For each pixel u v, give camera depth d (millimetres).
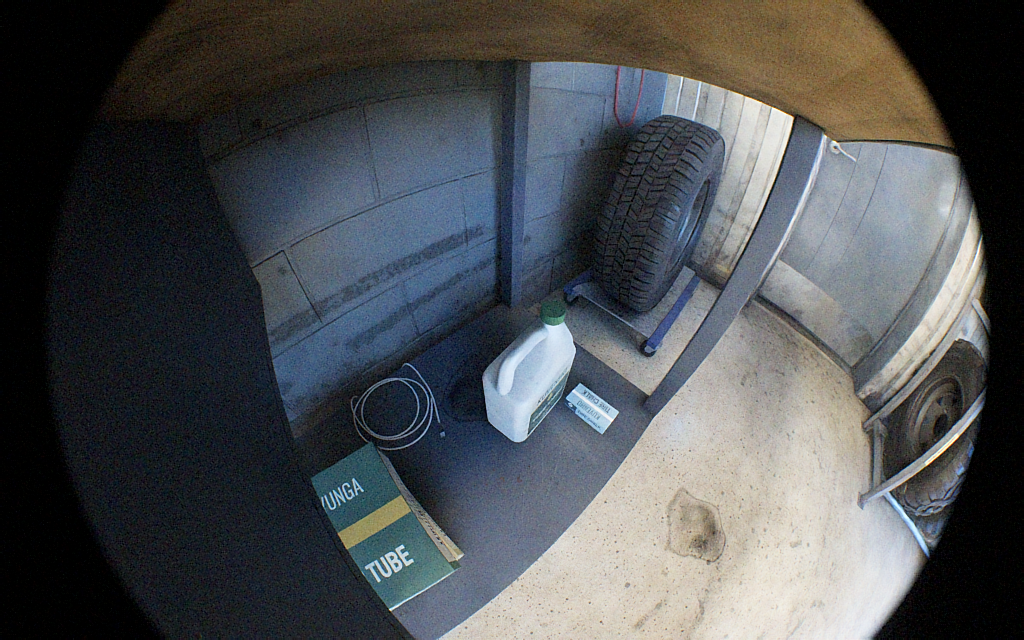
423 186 532
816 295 977
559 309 477
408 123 420
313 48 117
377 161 426
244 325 196
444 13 117
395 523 341
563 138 727
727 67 138
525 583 498
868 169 441
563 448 584
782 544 445
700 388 888
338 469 388
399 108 389
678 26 93
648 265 700
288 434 176
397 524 340
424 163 498
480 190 642
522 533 456
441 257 676
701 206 917
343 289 521
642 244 685
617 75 635
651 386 900
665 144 582
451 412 639
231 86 101
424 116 432
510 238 708
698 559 494
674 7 68
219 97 107
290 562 73
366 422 603
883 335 636
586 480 532
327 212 411
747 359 977
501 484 527
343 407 624
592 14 112
